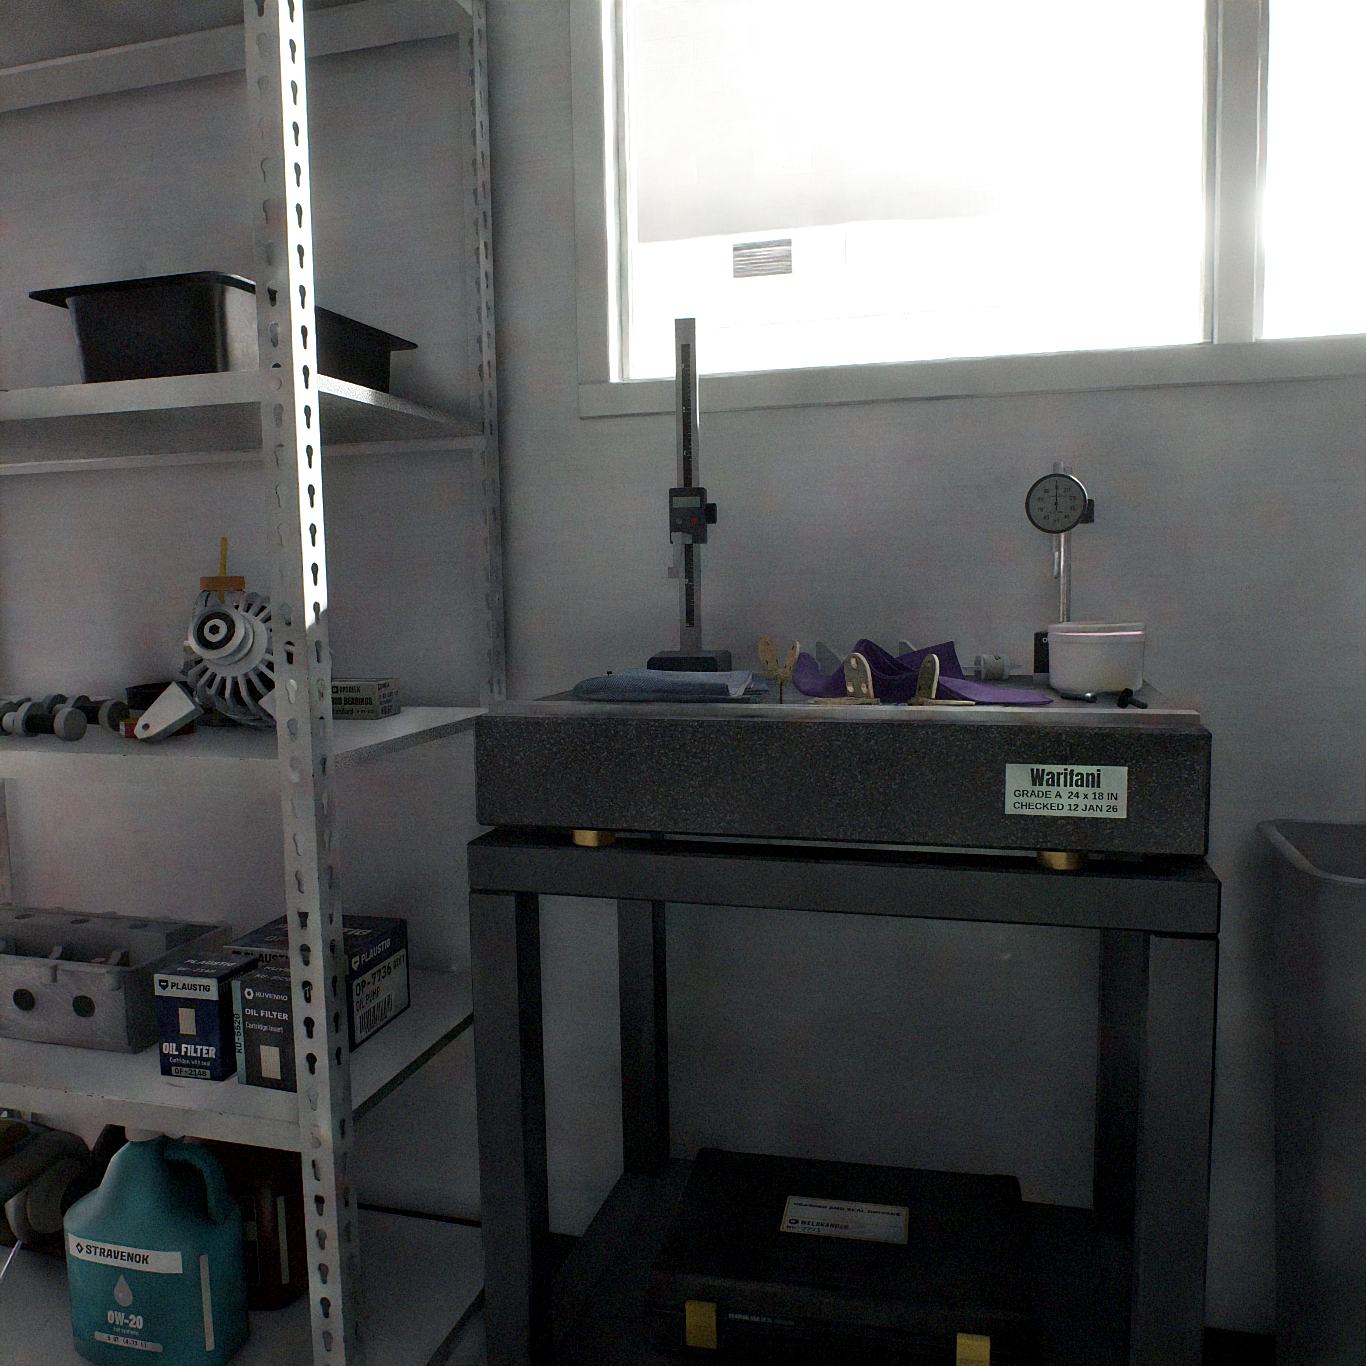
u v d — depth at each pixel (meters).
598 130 1.464
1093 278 7.125
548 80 1.481
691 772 0.970
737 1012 1.537
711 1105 1.561
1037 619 1.382
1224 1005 1.367
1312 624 1.300
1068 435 1.352
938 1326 1.056
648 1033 1.451
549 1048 1.620
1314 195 6.522
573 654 1.551
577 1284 1.240
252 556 1.673
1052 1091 1.433
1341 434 1.272
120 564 1.739
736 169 7.824
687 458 1.343
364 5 1.509
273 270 1.082
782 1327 1.087
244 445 1.570
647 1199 1.410
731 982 1.535
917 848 1.449
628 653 1.529
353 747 1.214
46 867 1.837
